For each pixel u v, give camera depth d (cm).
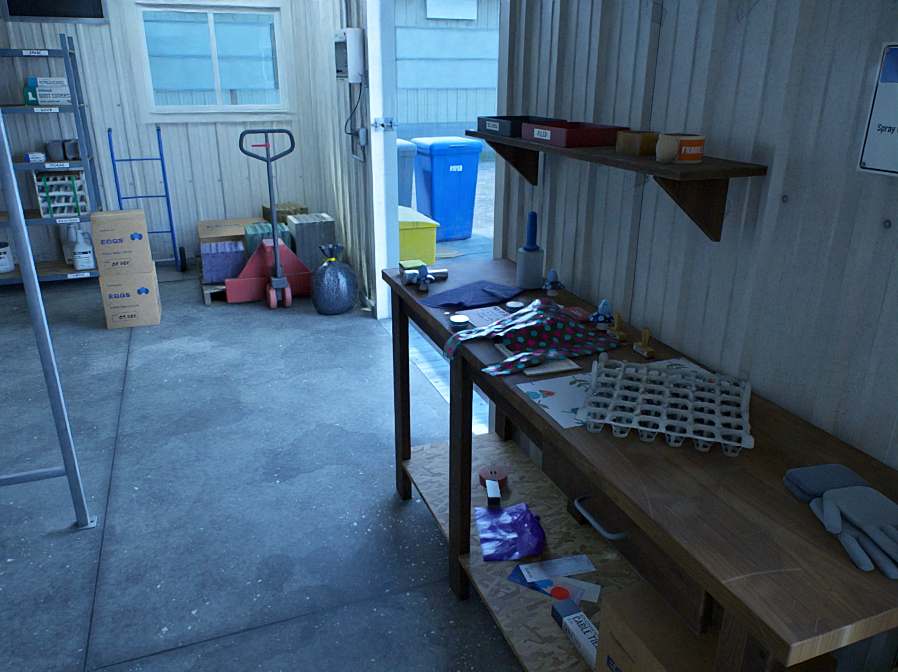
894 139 115.1
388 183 435.4
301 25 564.6
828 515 105.0
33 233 548.3
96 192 547.8
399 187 635.8
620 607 141.0
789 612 89.6
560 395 149.4
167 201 549.1
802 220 136.9
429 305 206.8
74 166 499.5
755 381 154.1
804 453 127.1
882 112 116.5
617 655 141.6
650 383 153.2
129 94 539.6
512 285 227.3
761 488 116.4
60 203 507.0
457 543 209.7
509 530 219.6
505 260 257.6
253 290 489.2
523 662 172.0
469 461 199.3
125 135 548.1
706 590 98.1
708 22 151.4
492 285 226.8
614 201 196.1
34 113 521.7
